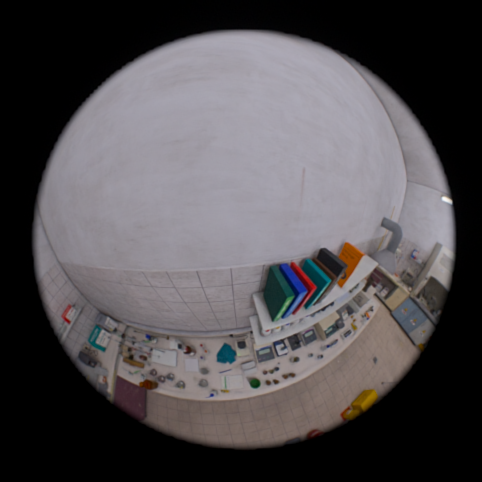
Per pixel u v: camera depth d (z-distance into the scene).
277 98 0.157
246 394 0.324
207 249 0.381
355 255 0.432
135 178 0.206
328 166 0.304
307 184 0.332
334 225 0.460
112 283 0.346
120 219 0.243
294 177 0.313
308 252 0.504
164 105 0.111
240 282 0.490
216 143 0.226
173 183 0.254
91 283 0.294
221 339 0.871
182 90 0.095
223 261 0.420
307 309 0.434
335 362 0.686
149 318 0.580
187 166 0.241
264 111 0.187
